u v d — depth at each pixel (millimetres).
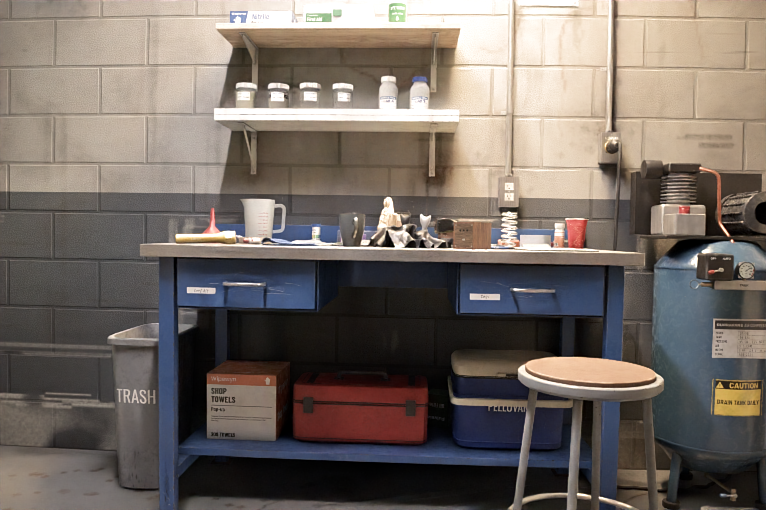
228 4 2625
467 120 2591
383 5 2593
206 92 2642
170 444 2017
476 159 2594
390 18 2426
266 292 1974
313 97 2428
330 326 2648
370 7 2361
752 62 2524
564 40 2560
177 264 2001
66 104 2675
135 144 2665
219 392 2271
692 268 2153
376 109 2360
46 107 2680
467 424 2208
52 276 2703
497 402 2139
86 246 2691
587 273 1922
